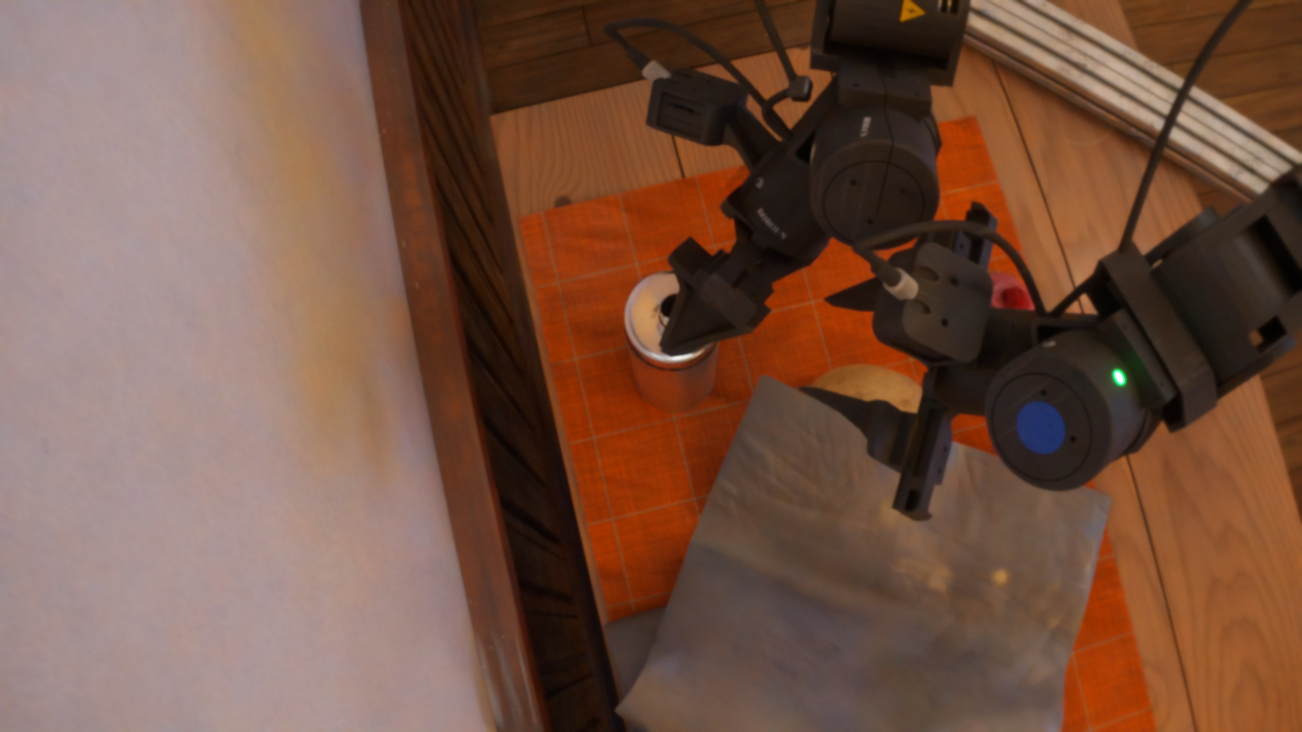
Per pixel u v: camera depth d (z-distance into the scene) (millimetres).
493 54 1890
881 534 784
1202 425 825
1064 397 458
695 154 887
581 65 1880
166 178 371
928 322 502
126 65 349
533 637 958
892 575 786
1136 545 804
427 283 825
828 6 541
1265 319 444
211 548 339
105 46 332
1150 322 473
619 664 764
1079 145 884
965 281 512
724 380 841
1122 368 465
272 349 459
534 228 874
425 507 706
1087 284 498
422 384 803
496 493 814
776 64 906
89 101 312
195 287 380
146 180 351
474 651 744
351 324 620
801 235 618
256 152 496
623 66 1878
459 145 1346
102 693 242
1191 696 773
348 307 622
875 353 844
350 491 532
